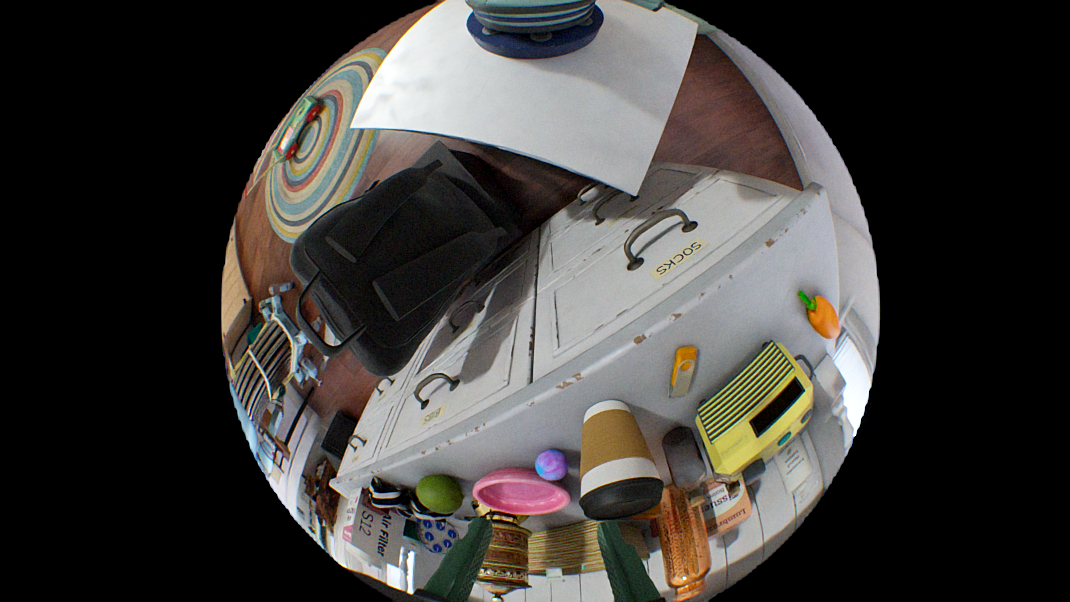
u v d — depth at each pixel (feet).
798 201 0.568
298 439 4.384
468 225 1.784
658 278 0.959
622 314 0.953
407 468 1.085
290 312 3.998
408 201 1.410
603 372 0.781
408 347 1.087
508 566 0.829
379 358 0.949
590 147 1.026
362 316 0.923
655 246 1.136
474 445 0.946
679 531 0.891
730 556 0.871
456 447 0.958
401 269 1.078
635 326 0.778
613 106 0.928
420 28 0.567
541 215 3.457
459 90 0.866
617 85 0.871
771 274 0.641
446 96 0.874
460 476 1.080
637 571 0.248
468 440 0.932
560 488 0.949
